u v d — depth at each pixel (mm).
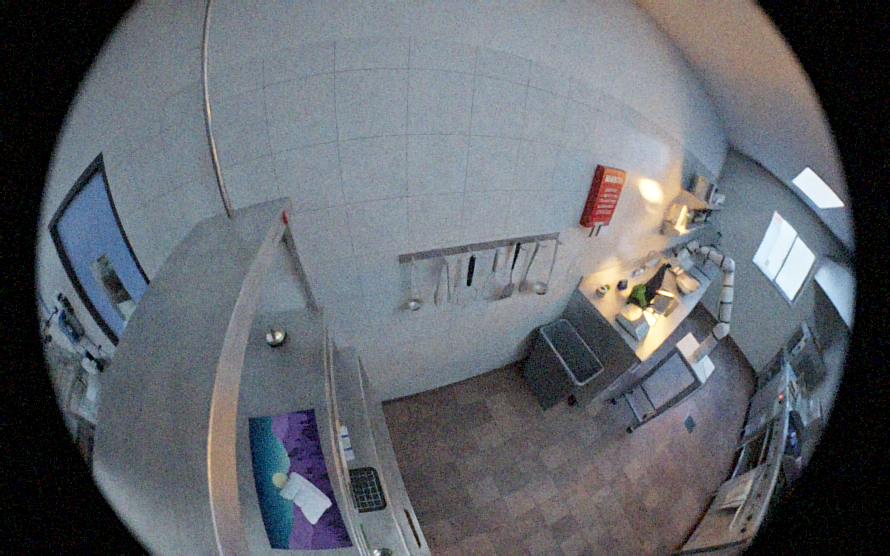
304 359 656
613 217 1202
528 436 1470
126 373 94
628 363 1109
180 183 383
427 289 1027
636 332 1126
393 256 863
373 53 431
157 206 361
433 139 648
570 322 1611
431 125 618
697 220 1707
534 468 1257
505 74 567
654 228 1544
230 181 477
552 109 684
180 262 310
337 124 525
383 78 487
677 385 1607
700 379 810
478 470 1272
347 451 666
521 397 1743
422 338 1243
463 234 911
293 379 593
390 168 662
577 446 1353
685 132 966
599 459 1226
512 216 937
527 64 555
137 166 240
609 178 915
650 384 1695
